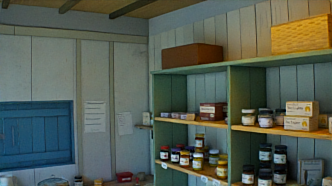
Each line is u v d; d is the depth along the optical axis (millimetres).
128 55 2798
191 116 1894
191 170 1886
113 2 2295
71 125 2518
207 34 2195
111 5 2388
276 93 1691
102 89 2651
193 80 2332
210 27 2166
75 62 2518
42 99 2360
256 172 1696
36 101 2334
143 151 2870
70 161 2531
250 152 1666
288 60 1344
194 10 2332
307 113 1242
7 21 2212
